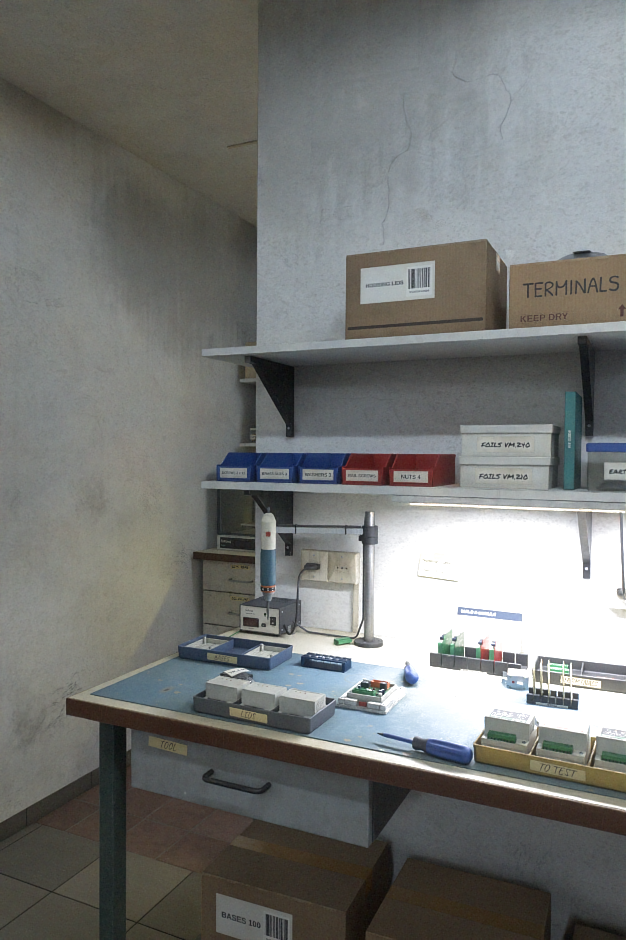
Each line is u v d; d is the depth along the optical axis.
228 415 3.842
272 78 2.036
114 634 3.050
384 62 1.892
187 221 3.471
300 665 1.642
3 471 2.509
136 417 3.154
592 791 1.036
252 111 2.708
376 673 1.586
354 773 1.155
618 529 1.671
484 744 1.143
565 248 1.708
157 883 2.291
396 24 1.876
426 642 1.860
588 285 1.451
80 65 2.396
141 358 3.177
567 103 1.699
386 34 1.888
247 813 1.276
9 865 2.383
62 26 2.177
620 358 1.661
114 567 3.042
